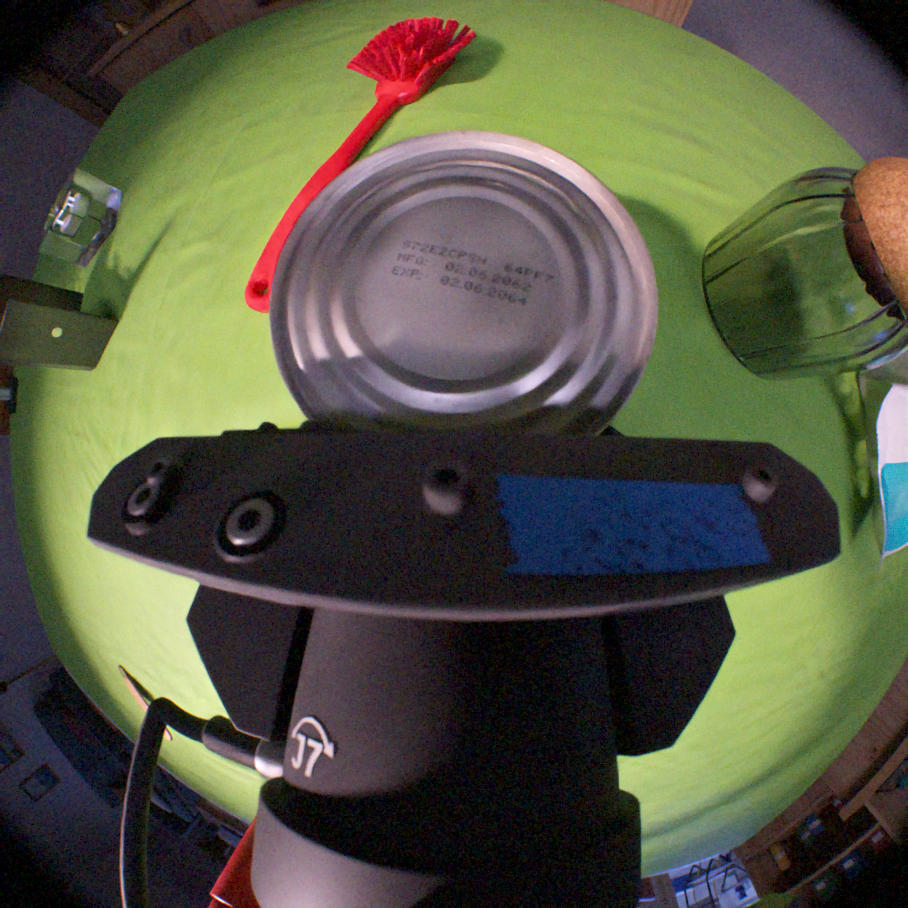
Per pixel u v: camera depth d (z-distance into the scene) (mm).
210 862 1102
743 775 166
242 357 162
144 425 174
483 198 51
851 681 143
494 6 110
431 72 120
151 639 201
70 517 202
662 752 167
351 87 135
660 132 123
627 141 127
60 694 714
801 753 158
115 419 178
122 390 175
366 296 55
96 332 154
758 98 96
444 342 55
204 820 1651
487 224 52
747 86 95
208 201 153
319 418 58
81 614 224
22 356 95
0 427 488
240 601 51
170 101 142
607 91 121
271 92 138
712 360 140
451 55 103
